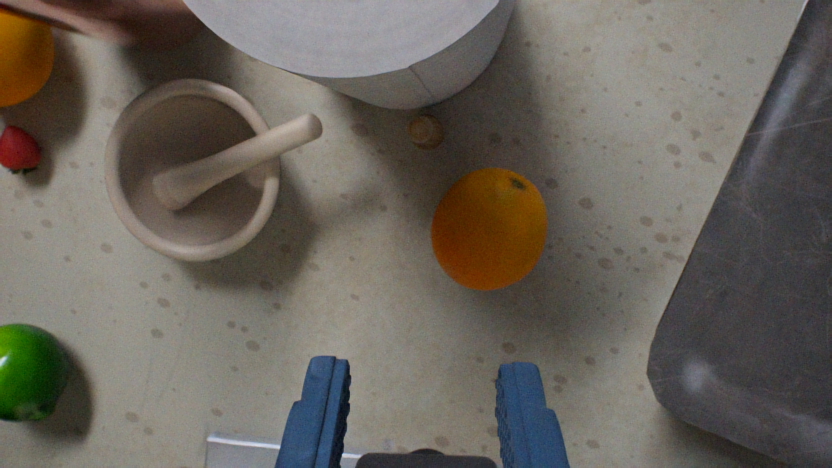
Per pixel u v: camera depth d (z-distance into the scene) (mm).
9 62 419
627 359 468
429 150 462
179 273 482
